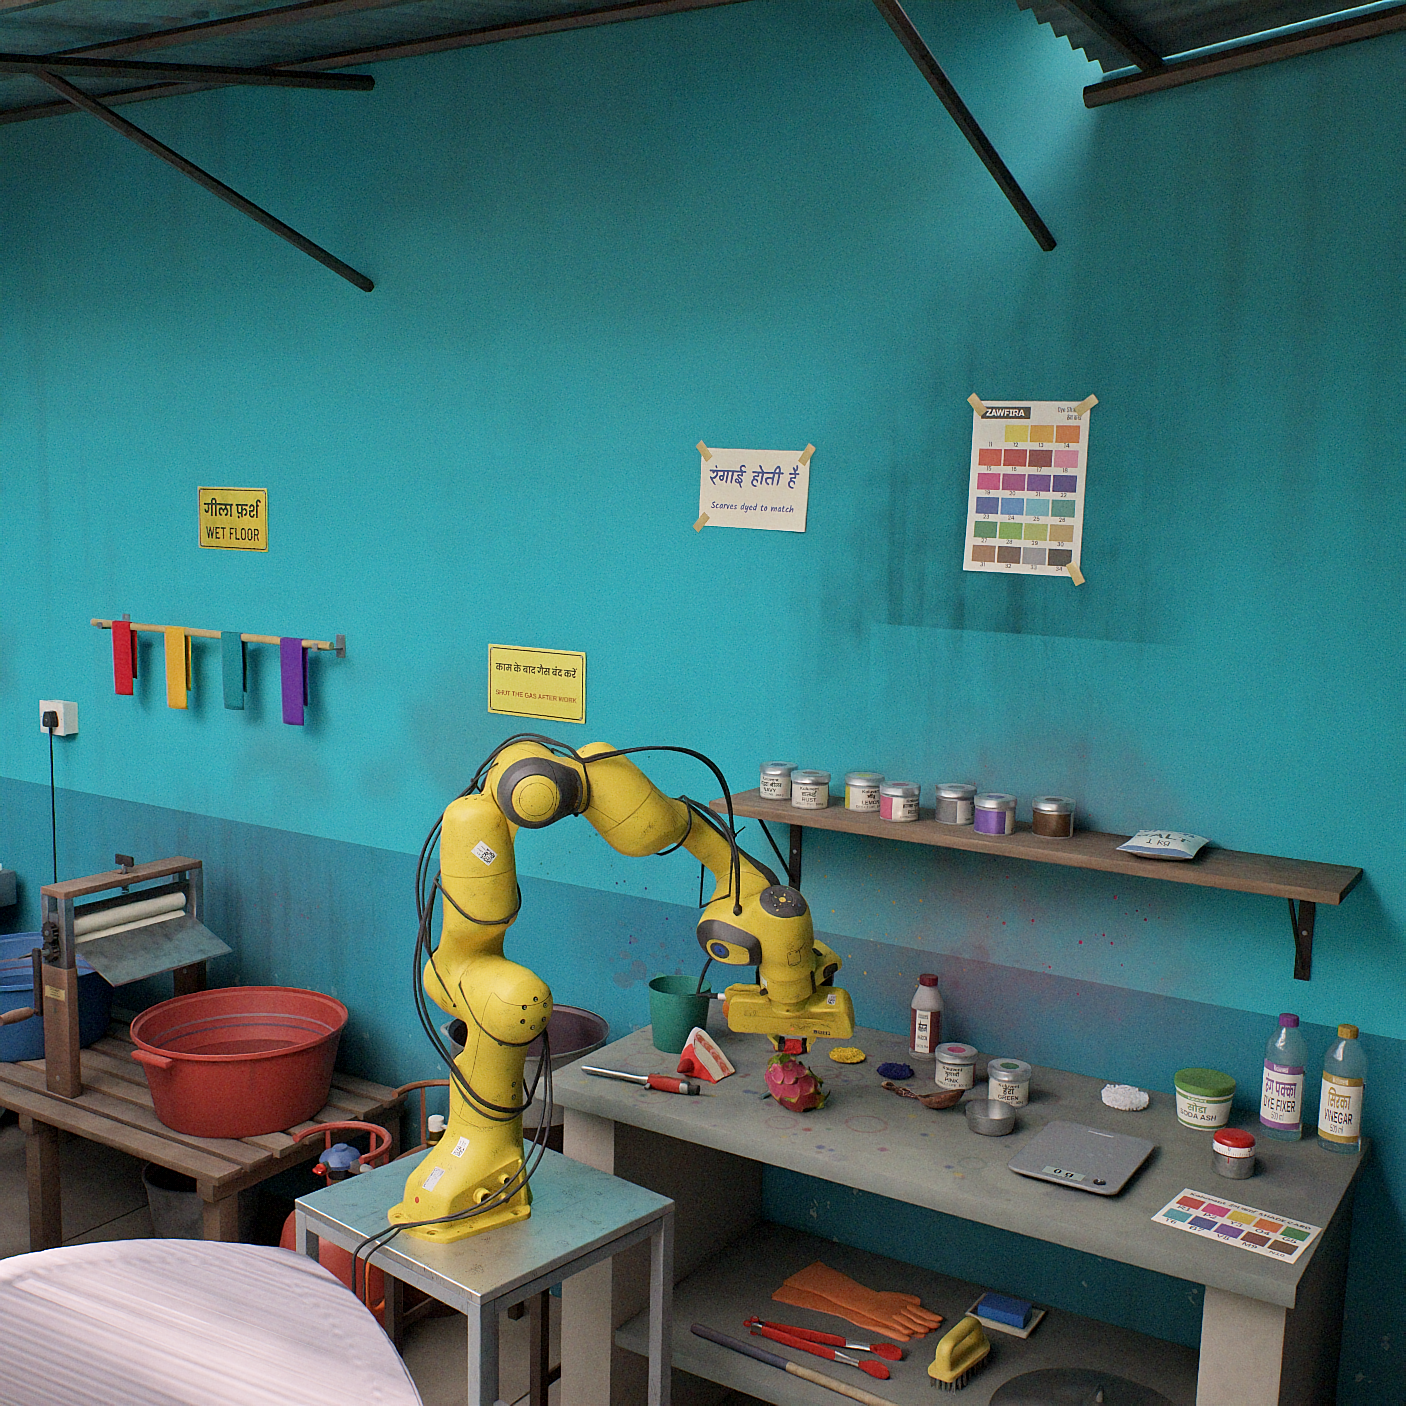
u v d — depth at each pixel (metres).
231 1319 1.108
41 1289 1.161
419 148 3.373
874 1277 2.959
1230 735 2.599
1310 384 2.477
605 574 3.232
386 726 3.599
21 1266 1.180
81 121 3.936
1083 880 2.759
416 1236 2.288
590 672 3.278
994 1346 2.728
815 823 2.802
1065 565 2.715
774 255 2.951
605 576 3.232
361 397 3.535
